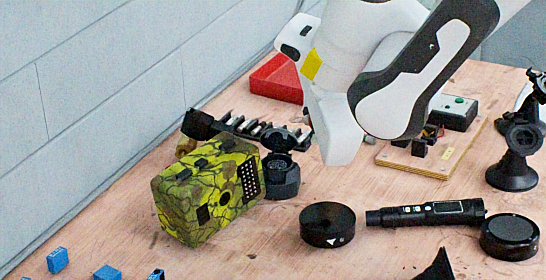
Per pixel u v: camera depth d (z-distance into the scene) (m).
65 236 1.441
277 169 1.502
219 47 1.798
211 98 1.774
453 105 1.651
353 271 1.348
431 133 1.590
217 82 1.820
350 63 1.260
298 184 1.516
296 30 1.319
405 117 1.152
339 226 1.389
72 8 1.394
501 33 3.432
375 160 1.576
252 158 1.418
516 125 1.453
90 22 1.438
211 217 1.393
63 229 1.456
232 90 1.815
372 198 1.498
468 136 1.622
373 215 1.418
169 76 1.665
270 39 1.979
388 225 1.417
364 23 1.193
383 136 1.183
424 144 1.555
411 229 1.426
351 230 1.394
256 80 1.779
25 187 1.385
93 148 1.512
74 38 1.413
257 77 1.813
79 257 1.396
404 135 1.176
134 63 1.562
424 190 1.511
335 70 1.271
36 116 1.373
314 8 2.138
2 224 1.357
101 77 1.491
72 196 1.489
